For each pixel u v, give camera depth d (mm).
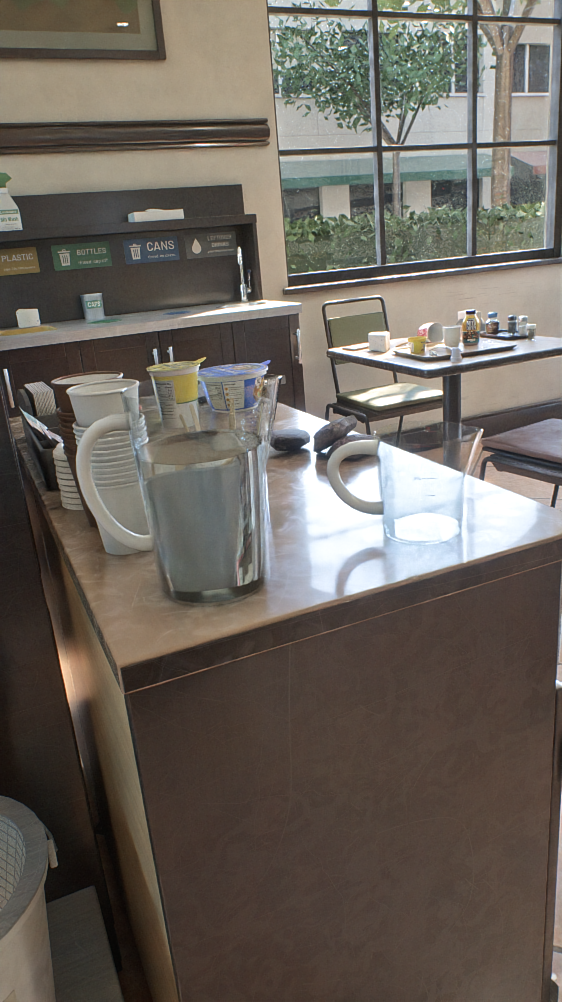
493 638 752
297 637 633
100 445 730
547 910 926
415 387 3438
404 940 823
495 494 860
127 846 932
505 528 762
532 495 3291
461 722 766
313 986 781
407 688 721
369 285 3701
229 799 667
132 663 576
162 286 3249
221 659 608
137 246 3158
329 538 775
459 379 2922
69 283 3087
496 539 737
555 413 4421
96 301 3051
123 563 757
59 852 1079
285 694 661
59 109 2927
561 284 4202
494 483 3485
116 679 595
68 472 916
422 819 781
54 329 2751
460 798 797
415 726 740
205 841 669
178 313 2989
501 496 852
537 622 772
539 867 891
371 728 716
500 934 895
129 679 577
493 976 913
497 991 925
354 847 750
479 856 838
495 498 848
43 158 2950
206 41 3083
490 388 4193
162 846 650
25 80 2853
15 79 2838
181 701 618
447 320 3949
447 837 806
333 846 737
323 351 3695
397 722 728
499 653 761
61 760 1040
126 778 750
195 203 3211
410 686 722
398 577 674
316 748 693
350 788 726
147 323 2741
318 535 785
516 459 2420
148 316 2989
